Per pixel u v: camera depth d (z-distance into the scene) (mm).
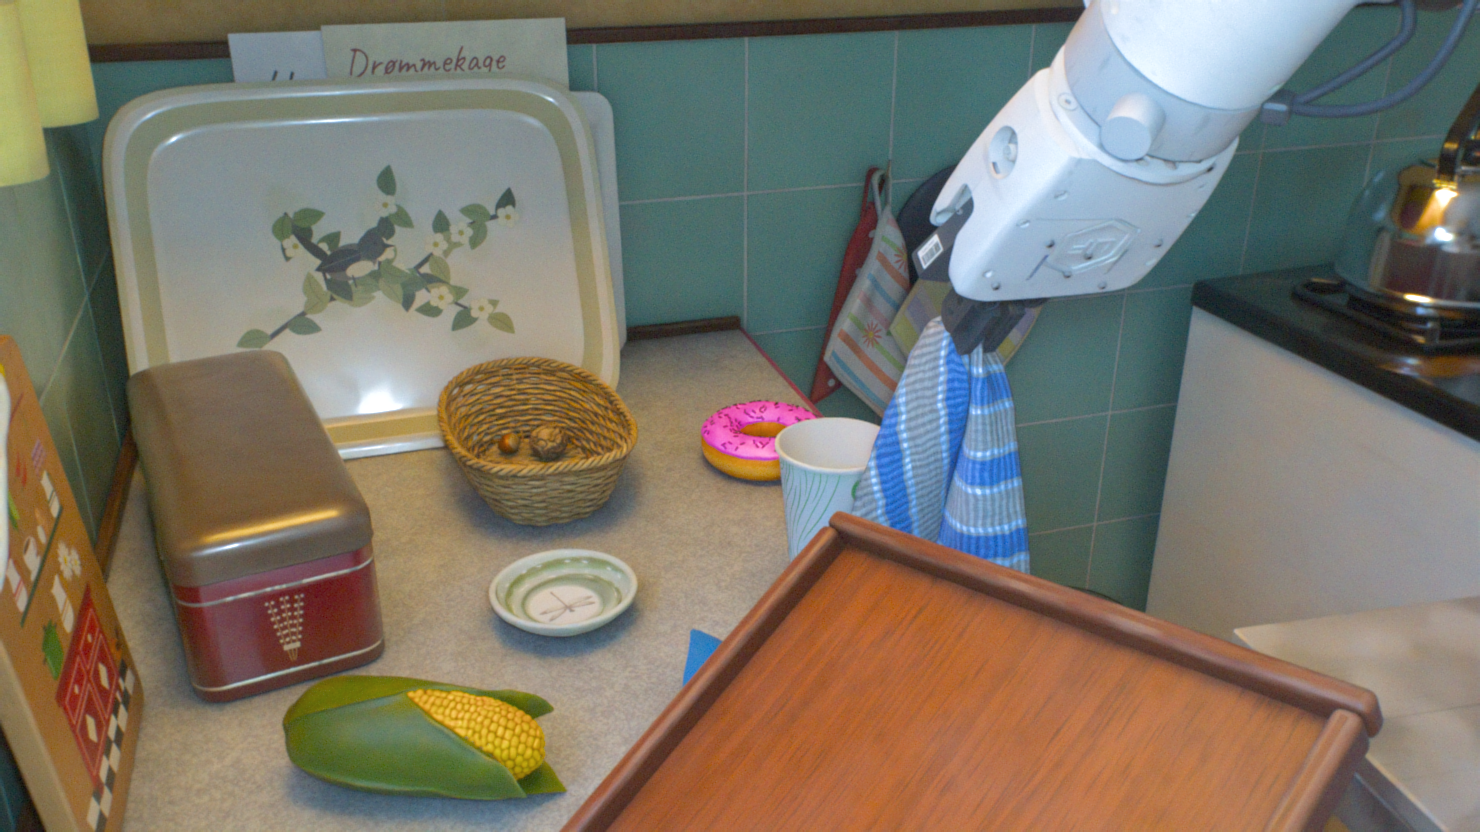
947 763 523
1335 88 455
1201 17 431
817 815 532
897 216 1350
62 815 591
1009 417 668
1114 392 1529
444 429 974
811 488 811
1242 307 1381
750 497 997
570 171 1118
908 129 1315
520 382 1084
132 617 845
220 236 1043
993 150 529
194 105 1029
